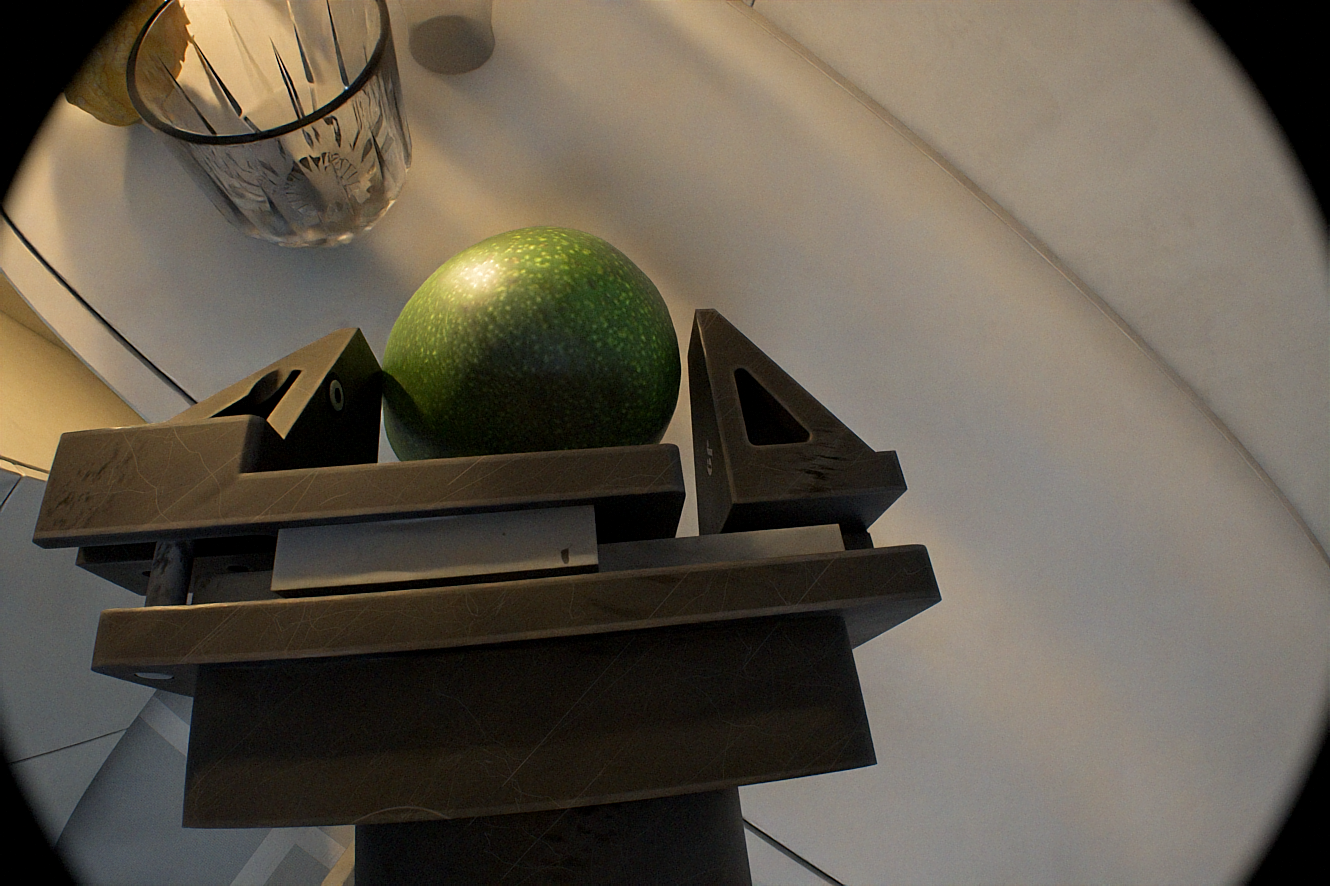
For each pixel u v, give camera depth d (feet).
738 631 0.245
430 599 0.230
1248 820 0.964
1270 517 1.090
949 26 0.870
